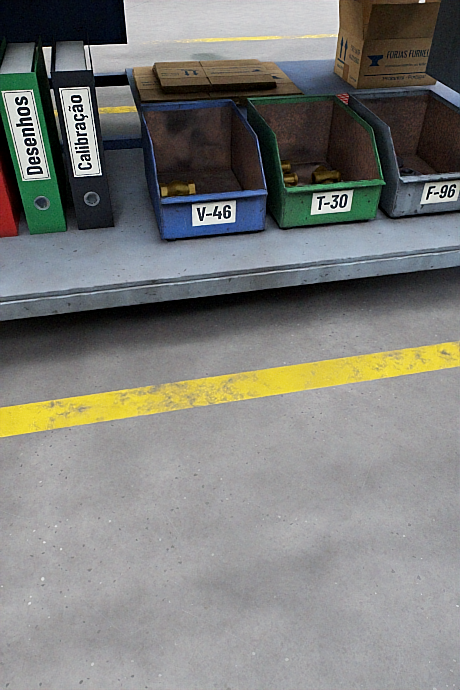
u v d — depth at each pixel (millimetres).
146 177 1365
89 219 1205
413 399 1116
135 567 843
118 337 1244
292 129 1402
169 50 3091
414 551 870
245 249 1167
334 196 1192
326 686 726
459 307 1349
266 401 1105
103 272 1094
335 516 914
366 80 1981
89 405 1089
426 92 1419
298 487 955
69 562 847
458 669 744
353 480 968
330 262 1147
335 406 1098
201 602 805
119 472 972
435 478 974
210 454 1005
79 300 1066
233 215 1168
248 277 1119
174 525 897
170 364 1181
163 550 864
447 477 976
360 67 1947
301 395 1119
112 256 1139
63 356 1194
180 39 3281
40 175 1121
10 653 750
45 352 1203
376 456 1007
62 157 1384
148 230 1220
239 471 978
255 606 802
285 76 1989
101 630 774
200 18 3716
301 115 1385
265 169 1266
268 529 894
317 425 1060
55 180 1135
